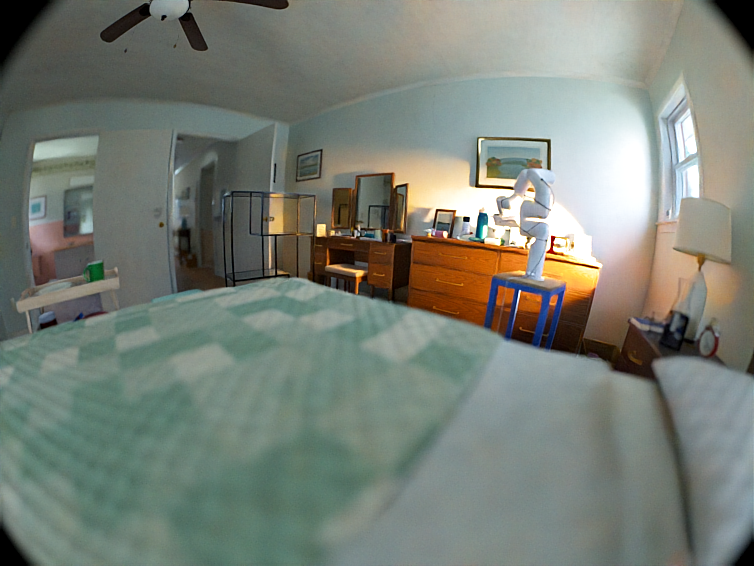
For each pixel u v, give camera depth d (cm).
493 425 38.8
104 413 25.0
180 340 55.1
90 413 23.4
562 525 18.3
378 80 208.1
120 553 7.7
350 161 278.9
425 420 38.7
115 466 17.7
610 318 159.2
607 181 141.3
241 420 34.0
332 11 104.3
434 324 74.5
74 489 10.4
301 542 17.9
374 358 57.4
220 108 237.4
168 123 195.1
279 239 374.6
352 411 39.6
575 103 137.1
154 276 224.5
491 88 173.9
